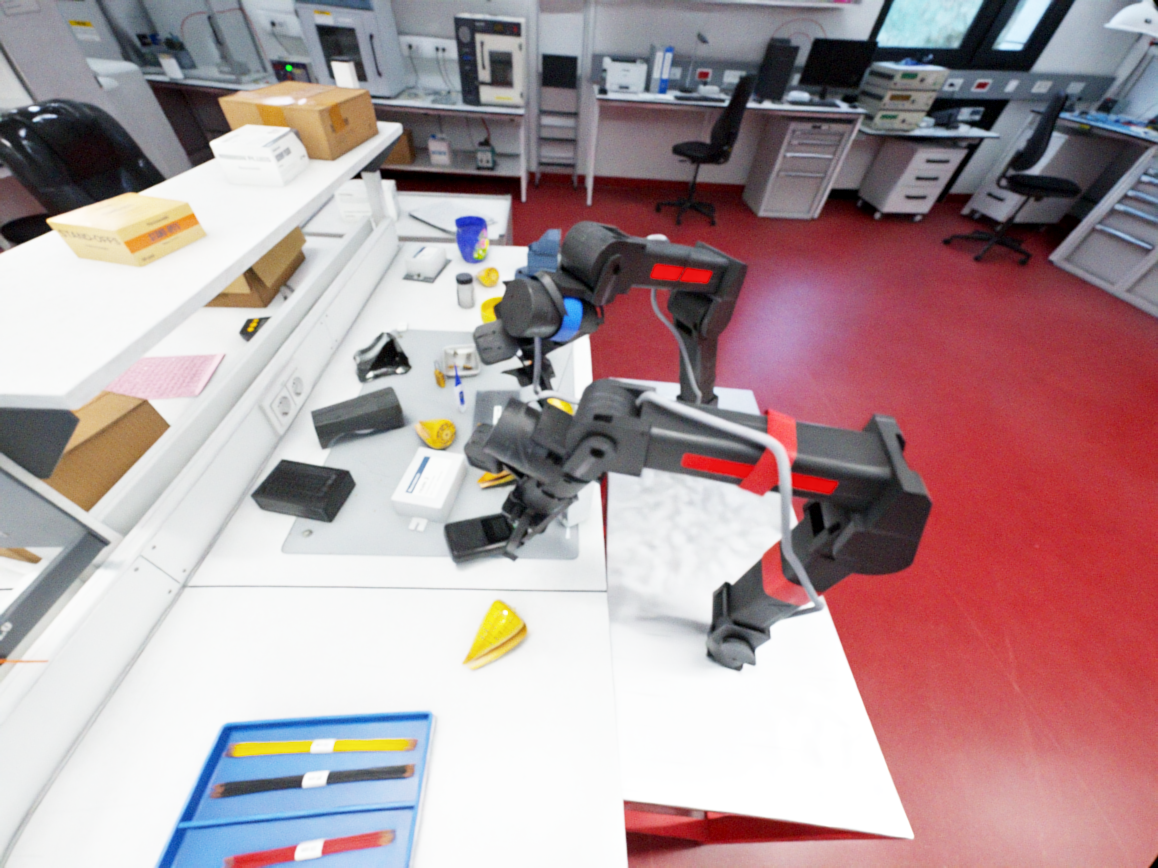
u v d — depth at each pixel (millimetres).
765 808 533
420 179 4679
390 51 3773
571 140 4434
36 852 435
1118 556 1806
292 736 499
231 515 697
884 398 2448
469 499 741
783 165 4140
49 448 437
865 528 348
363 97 1003
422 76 4181
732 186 4886
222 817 453
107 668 519
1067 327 3120
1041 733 1347
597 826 462
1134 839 1186
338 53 3909
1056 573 1731
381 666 556
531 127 4474
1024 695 1416
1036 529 1873
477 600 622
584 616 615
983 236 3996
